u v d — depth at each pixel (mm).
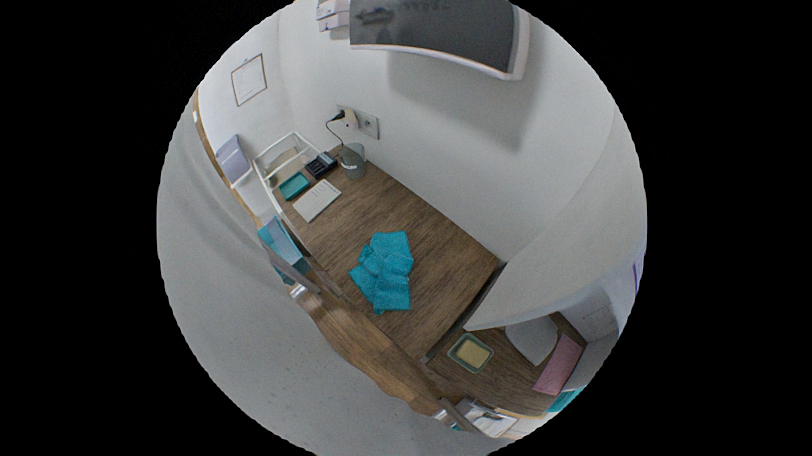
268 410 52
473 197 471
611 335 151
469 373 350
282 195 636
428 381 974
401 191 650
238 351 97
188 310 50
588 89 93
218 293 128
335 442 60
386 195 640
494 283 477
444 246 553
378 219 593
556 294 146
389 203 624
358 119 579
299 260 1176
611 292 68
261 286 310
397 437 130
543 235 328
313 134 973
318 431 68
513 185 358
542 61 135
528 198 345
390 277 468
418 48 192
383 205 620
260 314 206
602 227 108
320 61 480
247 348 117
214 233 209
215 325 86
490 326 296
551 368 306
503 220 438
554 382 264
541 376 300
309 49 452
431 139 446
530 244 390
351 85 490
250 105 731
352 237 560
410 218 598
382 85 418
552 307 147
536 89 188
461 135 377
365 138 643
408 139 503
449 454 80
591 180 178
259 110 818
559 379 263
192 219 141
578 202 210
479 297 521
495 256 539
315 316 1186
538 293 193
